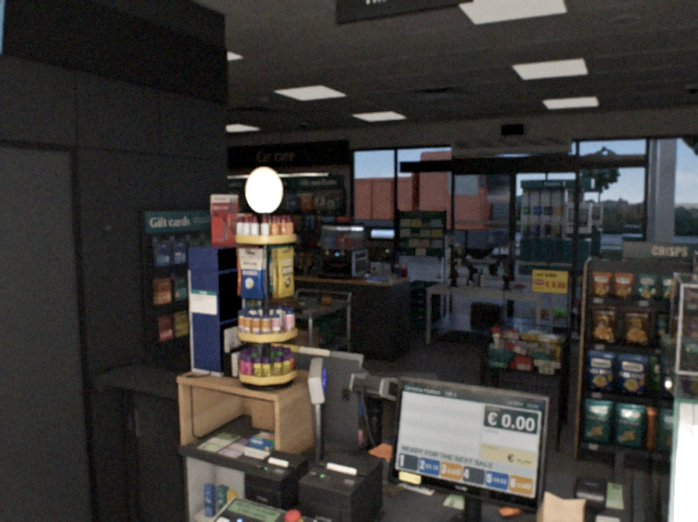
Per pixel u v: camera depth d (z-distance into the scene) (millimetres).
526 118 7415
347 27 3687
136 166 2862
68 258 2550
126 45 2739
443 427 1321
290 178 9055
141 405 2833
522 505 1218
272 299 4852
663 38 3846
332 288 6494
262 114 7184
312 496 1356
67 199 2532
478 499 1266
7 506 2314
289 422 1758
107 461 2764
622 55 4323
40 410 2447
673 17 3399
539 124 7348
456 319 7485
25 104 2308
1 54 2120
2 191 2257
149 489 2866
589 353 3817
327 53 4324
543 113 7208
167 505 2817
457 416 1311
